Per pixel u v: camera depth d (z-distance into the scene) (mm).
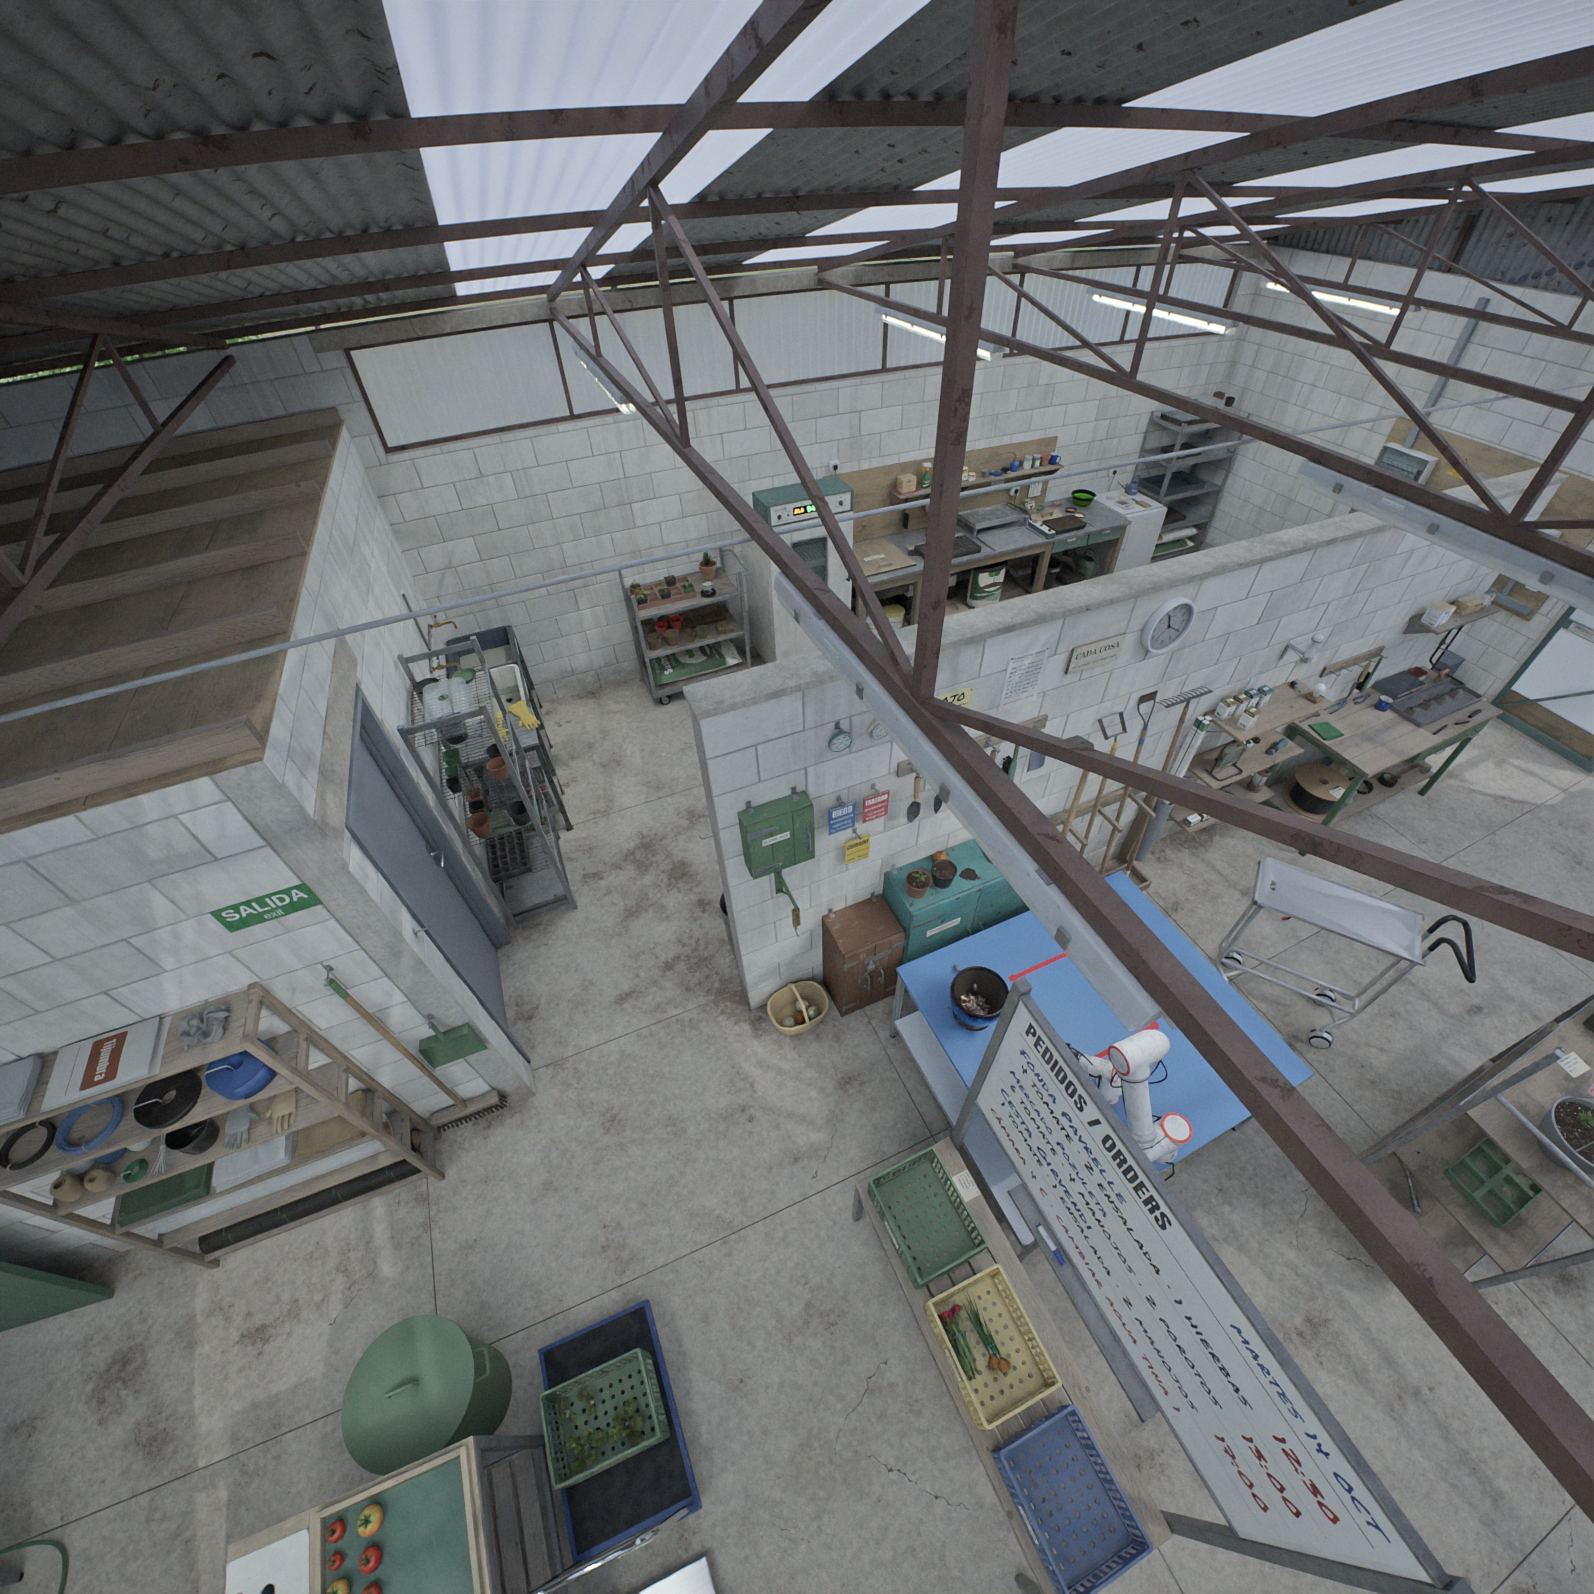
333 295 2998
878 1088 3615
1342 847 561
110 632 2348
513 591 1681
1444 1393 2587
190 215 1644
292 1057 2476
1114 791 4037
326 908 2267
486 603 5295
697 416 5026
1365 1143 3308
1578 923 421
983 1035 3052
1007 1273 2526
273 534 2897
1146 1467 2495
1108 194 3009
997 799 1051
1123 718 3445
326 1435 2601
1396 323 3078
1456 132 2225
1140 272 5751
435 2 922
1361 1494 1188
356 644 3045
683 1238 3129
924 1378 2732
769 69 1342
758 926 3409
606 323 4491
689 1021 3913
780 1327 2874
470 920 3875
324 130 1242
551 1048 3809
